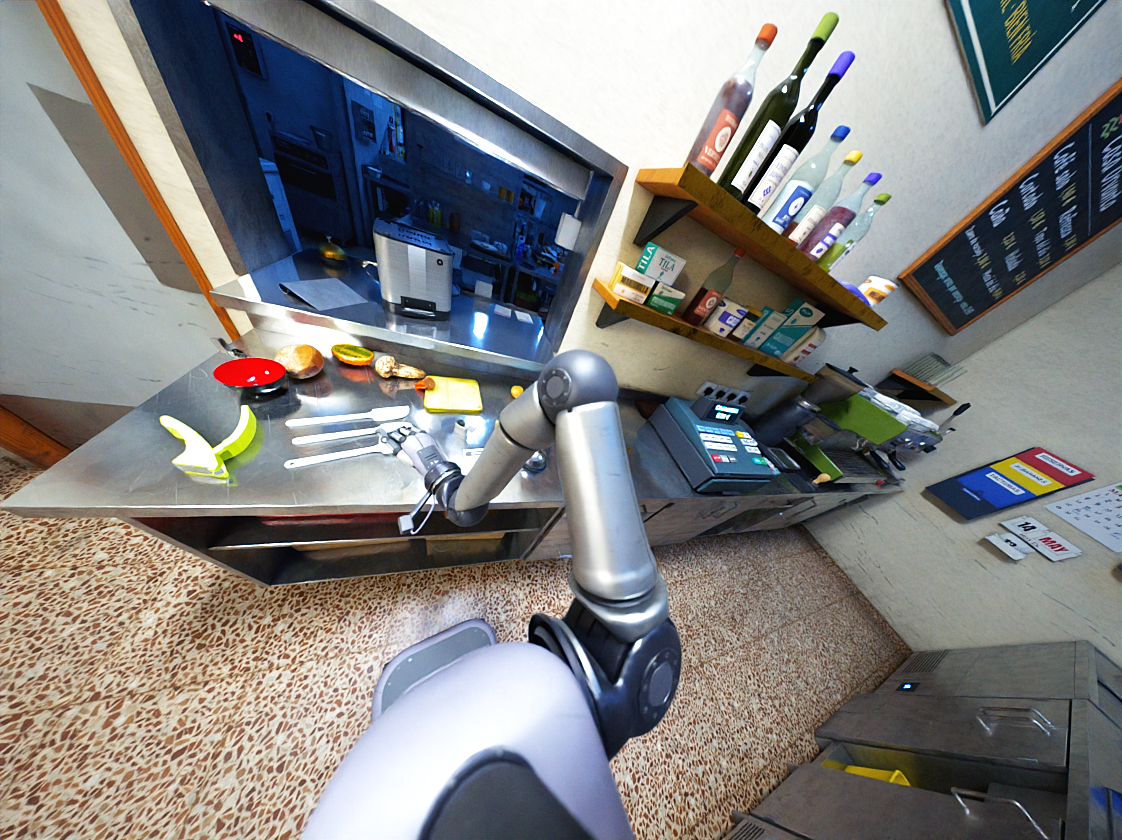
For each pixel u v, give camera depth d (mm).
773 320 962
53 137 472
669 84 545
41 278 609
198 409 506
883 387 1725
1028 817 618
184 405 501
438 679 168
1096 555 1294
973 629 1601
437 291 748
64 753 591
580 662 198
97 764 598
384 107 3620
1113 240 1174
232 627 840
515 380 1019
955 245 998
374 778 117
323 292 668
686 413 1011
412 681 757
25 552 777
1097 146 810
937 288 1159
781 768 1107
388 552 1052
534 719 145
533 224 4064
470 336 820
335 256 811
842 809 811
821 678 1486
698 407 1026
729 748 1096
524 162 605
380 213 3945
